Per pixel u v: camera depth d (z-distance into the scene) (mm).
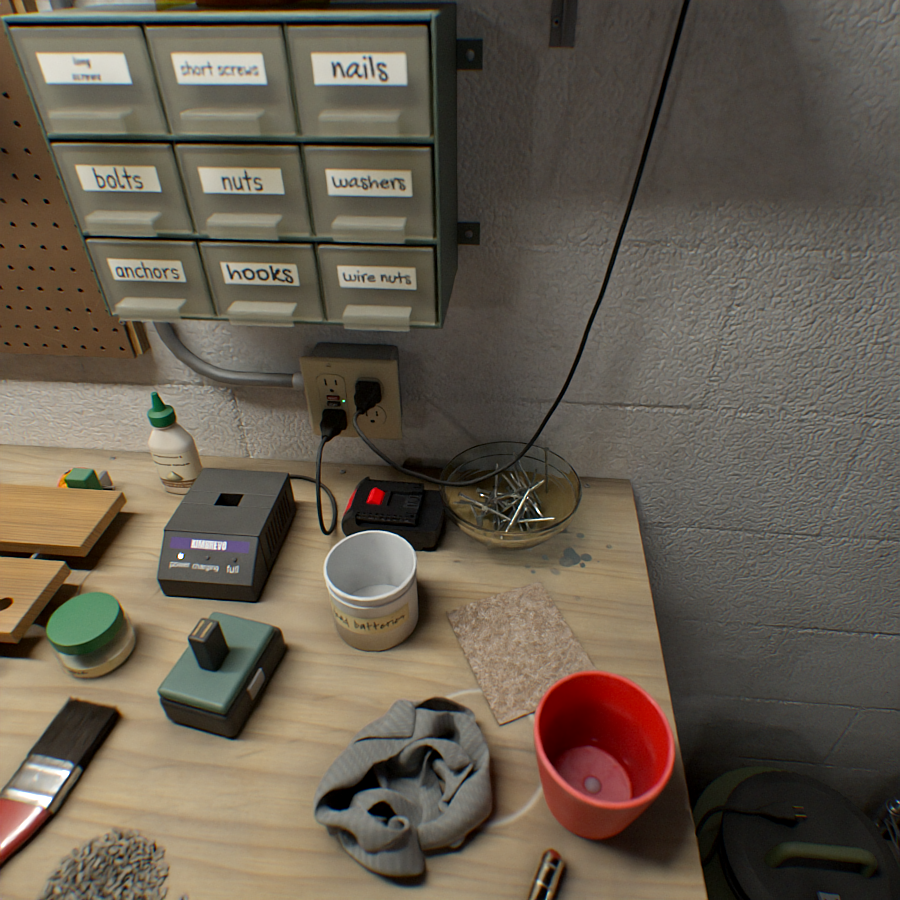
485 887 494
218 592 708
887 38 558
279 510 763
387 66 472
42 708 616
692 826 527
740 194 646
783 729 1201
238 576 698
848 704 1136
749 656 1084
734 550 940
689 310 724
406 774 558
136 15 473
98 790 555
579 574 743
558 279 718
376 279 574
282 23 591
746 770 1113
